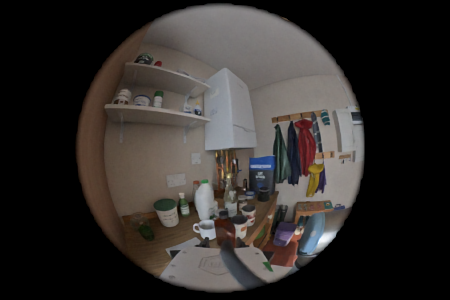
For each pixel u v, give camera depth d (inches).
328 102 24.76
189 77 19.95
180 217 19.40
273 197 26.64
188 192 26.31
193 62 29.81
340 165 21.23
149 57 11.70
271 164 28.95
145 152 18.70
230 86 26.20
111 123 11.51
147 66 11.33
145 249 5.60
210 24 12.33
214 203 20.14
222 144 27.13
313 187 32.14
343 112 15.17
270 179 28.74
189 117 20.45
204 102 32.81
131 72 10.24
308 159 34.27
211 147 30.17
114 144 12.45
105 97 6.54
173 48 21.35
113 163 11.91
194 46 23.24
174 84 20.98
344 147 17.11
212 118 29.85
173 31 12.05
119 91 9.10
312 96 32.19
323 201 25.32
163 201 17.99
